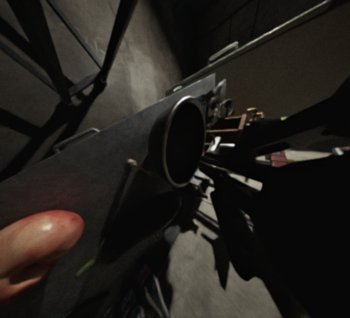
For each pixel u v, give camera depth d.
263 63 0.509
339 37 0.355
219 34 1.258
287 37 0.417
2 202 0.099
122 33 0.334
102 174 0.174
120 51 0.713
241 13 1.056
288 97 0.543
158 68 1.025
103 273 0.232
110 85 0.716
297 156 0.504
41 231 0.092
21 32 0.407
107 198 0.193
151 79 0.988
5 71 0.401
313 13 0.353
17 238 0.082
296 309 0.209
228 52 1.329
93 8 0.554
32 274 0.089
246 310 0.248
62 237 0.102
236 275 0.296
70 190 0.143
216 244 0.368
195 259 0.359
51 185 0.125
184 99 0.144
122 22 0.301
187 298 0.299
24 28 0.167
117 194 0.210
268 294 0.252
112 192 0.199
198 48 1.480
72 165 0.138
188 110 0.227
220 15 1.146
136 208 0.271
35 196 0.117
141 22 0.779
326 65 0.410
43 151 0.538
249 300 0.257
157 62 0.997
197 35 1.384
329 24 0.349
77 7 0.508
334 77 0.418
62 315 0.176
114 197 0.206
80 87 0.480
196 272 0.333
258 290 0.263
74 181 0.144
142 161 0.246
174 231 0.447
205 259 0.349
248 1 0.898
